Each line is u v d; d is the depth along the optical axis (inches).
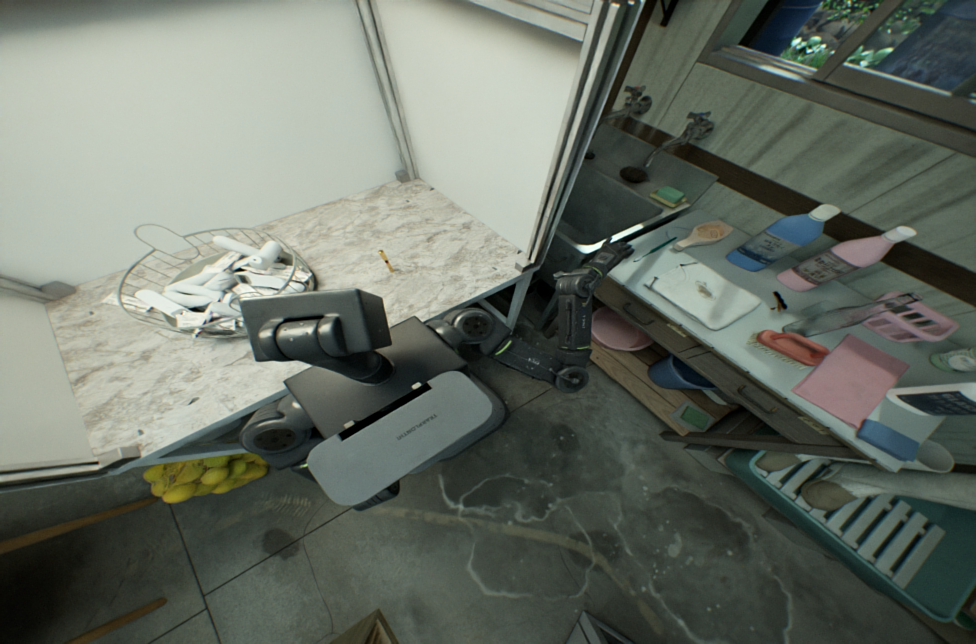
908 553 35.95
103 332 28.30
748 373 27.55
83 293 30.48
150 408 24.85
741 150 31.46
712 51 28.27
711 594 42.42
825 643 40.11
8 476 17.31
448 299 31.02
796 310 30.69
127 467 23.11
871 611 41.84
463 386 12.22
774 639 40.20
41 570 42.27
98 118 22.19
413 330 19.54
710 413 48.85
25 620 39.67
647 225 36.57
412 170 39.74
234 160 28.97
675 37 29.37
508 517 46.58
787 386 26.50
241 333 26.49
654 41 30.77
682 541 45.47
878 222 27.55
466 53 21.03
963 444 34.42
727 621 41.01
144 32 20.07
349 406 16.97
